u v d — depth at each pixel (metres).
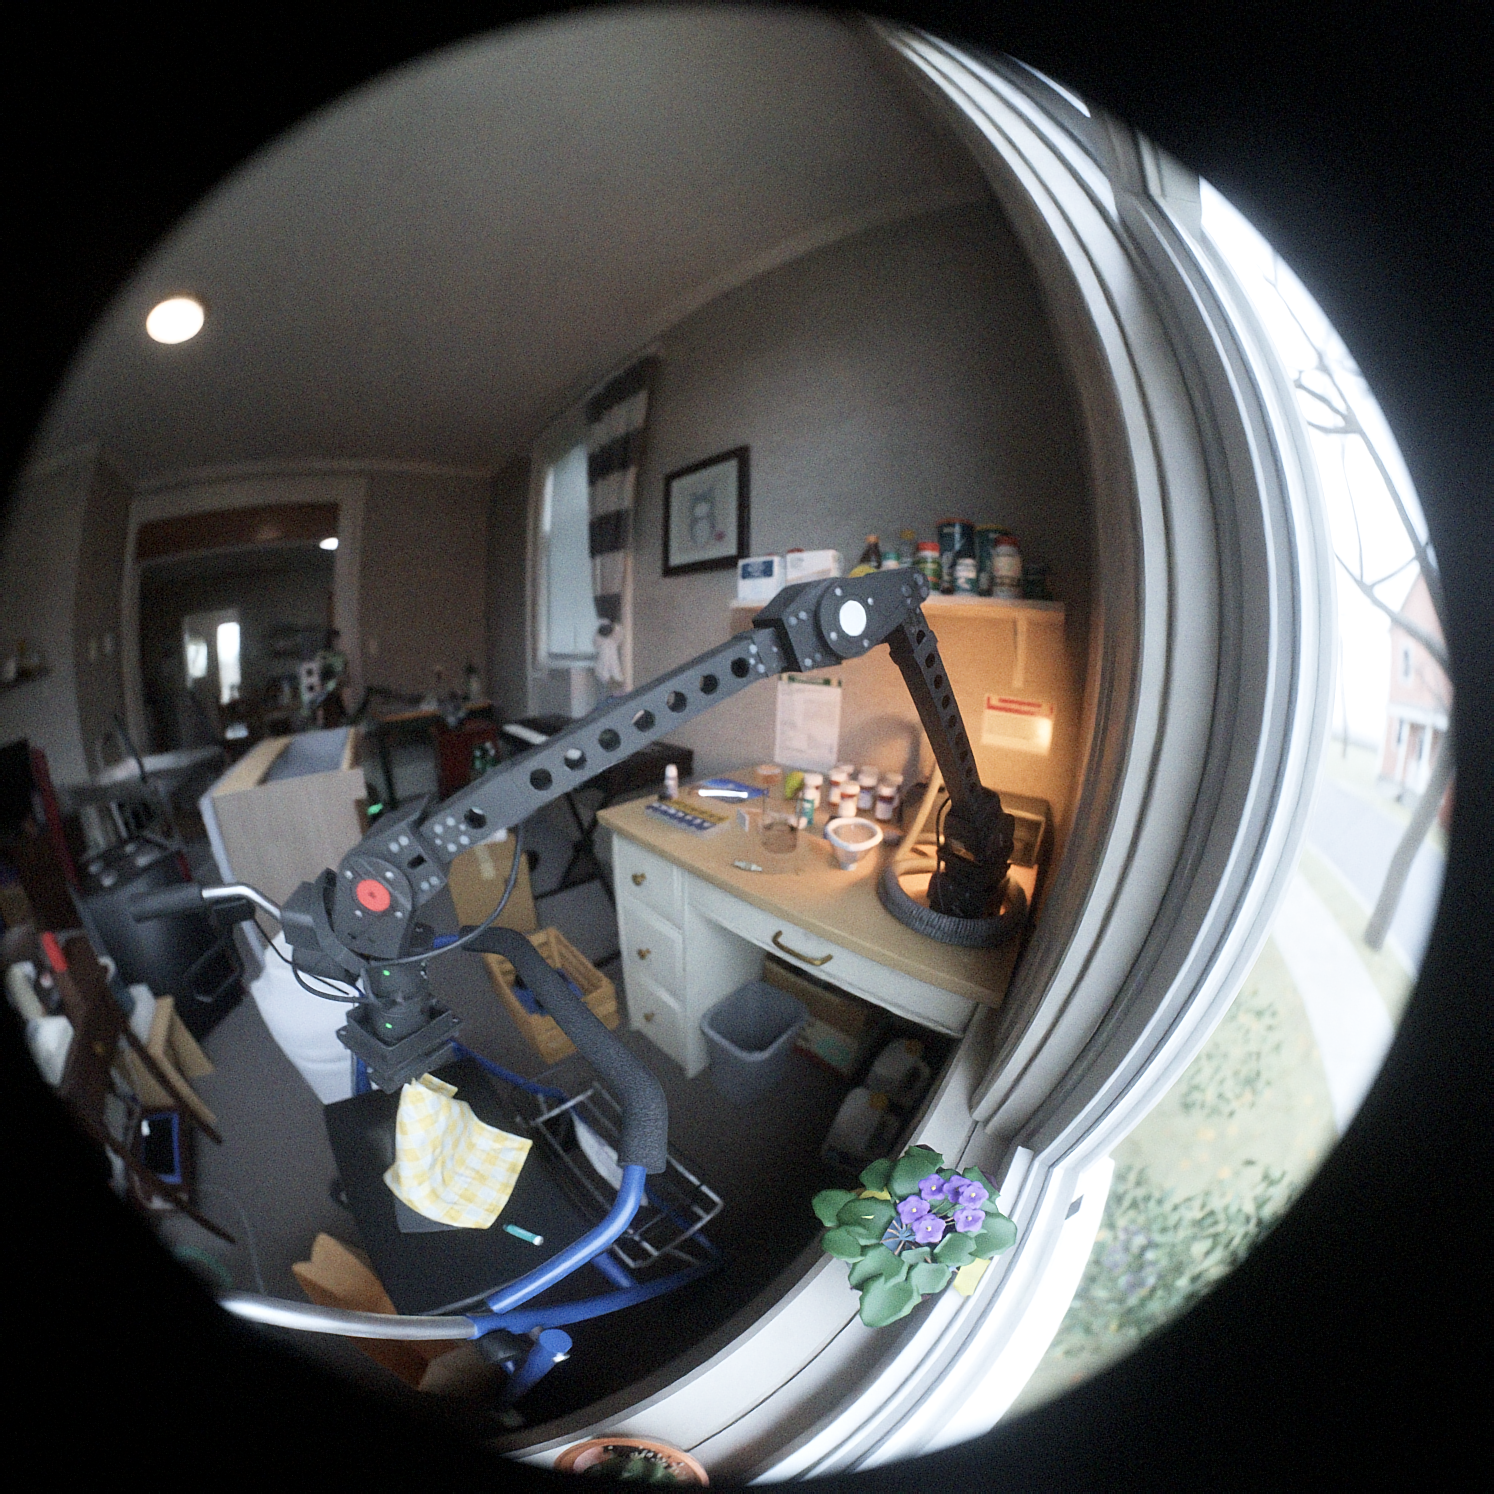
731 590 1.384
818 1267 0.168
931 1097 0.481
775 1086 0.943
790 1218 0.551
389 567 2.580
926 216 0.547
